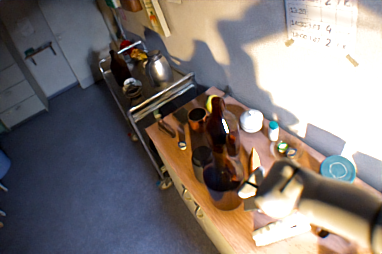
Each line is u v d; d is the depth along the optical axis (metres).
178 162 0.831
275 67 0.693
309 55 0.534
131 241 1.294
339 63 0.445
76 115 3.064
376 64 0.345
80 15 3.356
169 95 1.290
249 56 0.805
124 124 2.529
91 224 1.505
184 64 1.468
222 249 0.787
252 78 0.848
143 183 1.729
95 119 2.819
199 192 0.681
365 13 0.333
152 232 1.314
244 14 0.723
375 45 0.335
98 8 3.478
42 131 2.991
